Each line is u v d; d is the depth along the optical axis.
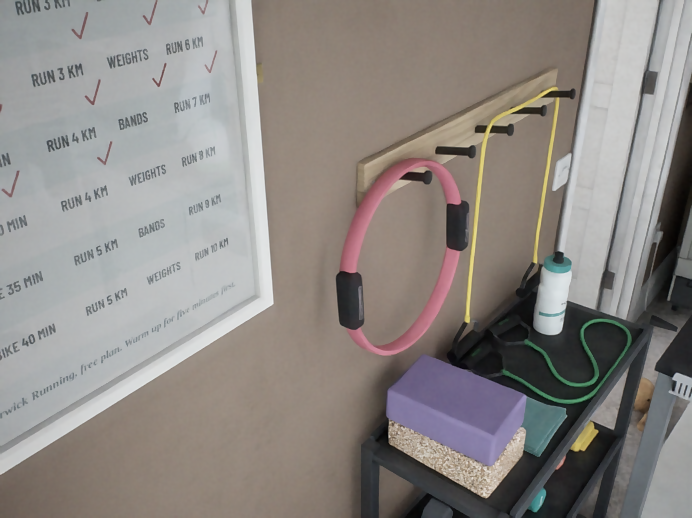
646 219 2.949
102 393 0.848
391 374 1.497
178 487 1.048
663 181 2.866
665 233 3.296
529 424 1.462
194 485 1.077
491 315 1.857
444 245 1.508
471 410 1.294
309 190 1.076
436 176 1.383
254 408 1.139
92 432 0.882
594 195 3.001
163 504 1.033
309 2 0.951
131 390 0.878
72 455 0.868
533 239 1.928
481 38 1.353
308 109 1.016
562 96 1.578
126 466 0.948
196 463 1.064
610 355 1.676
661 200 2.928
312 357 1.229
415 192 1.337
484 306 1.799
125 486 0.958
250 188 0.945
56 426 0.804
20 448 0.774
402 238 1.353
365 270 1.281
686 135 3.014
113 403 0.861
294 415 1.241
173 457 1.018
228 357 1.046
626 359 1.642
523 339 1.739
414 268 1.431
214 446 1.086
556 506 1.736
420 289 1.482
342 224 1.176
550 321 1.730
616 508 2.347
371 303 1.336
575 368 1.635
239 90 0.882
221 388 1.056
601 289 3.291
